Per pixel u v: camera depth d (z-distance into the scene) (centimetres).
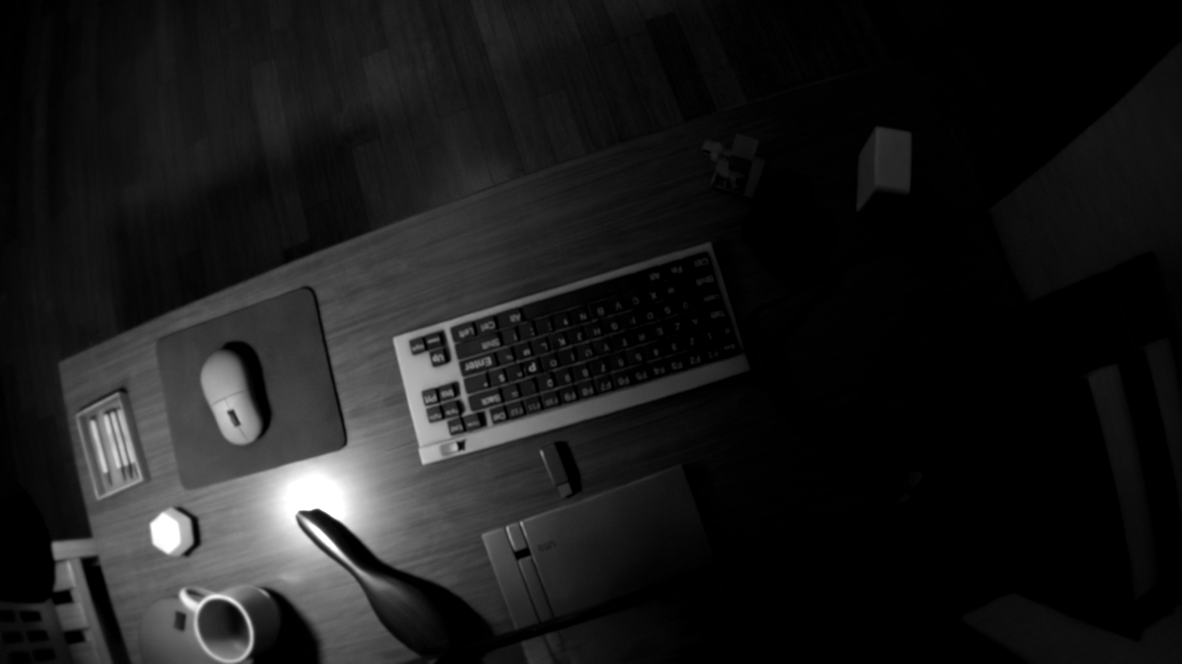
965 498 79.0
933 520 52.3
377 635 83.5
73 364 92.6
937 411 80.7
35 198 183.4
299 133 175.3
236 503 87.4
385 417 86.9
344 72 176.3
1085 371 55.1
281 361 88.8
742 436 82.6
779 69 165.4
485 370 85.4
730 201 86.4
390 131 172.7
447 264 88.7
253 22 181.9
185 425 89.1
